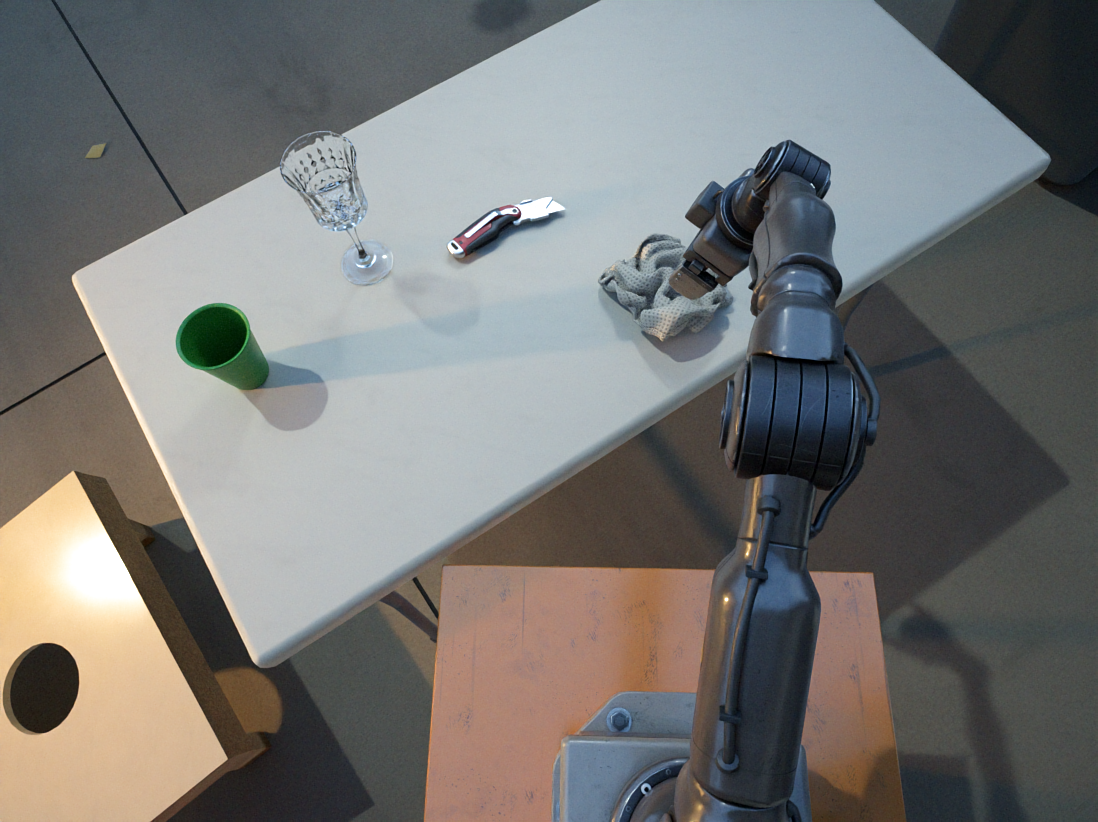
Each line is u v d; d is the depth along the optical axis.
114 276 0.982
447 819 0.766
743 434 0.391
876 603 0.827
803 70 1.065
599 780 0.616
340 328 0.943
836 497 0.419
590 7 1.125
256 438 0.893
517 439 0.881
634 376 0.905
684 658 0.813
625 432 0.884
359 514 0.856
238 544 0.848
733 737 0.400
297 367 0.925
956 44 1.792
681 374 0.904
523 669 0.815
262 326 0.947
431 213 1.000
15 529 1.350
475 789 0.774
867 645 0.811
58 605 1.297
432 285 0.960
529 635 0.827
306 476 0.874
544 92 1.067
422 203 1.006
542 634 0.827
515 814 0.765
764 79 1.061
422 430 0.889
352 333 0.939
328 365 0.925
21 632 1.297
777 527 0.404
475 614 0.838
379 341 0.934
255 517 0.859
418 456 0.878
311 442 0.889
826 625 0.820
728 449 0.407
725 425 0.407
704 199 0.706
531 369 0.913
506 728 0.794
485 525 0.856
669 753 0.621
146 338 0.947
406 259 0.975
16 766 1.238
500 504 0.855
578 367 0.912
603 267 0.961
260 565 0.839
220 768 1.196
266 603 0.823
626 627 0.827
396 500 0.860
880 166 1.001
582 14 1.118
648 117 1.045
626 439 0.899
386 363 0.923
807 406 0.383
